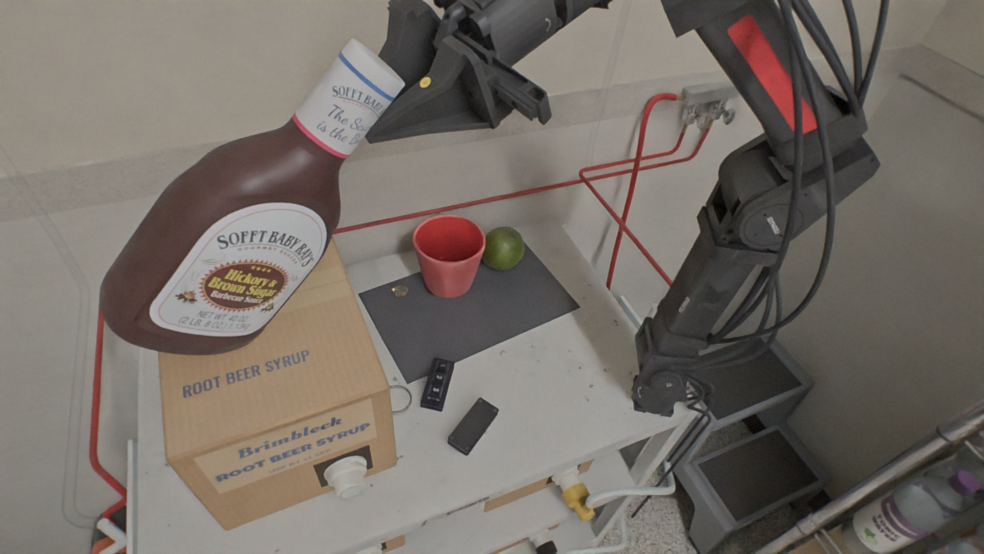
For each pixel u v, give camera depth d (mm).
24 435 906
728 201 497
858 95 401
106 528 563
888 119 1207
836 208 1374
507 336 817
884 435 1395
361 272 884
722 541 1474
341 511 629
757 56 381
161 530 598
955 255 1145
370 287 864
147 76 596
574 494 858
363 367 544
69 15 529
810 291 430
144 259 315
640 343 691
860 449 1471
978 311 1129
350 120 321
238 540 598
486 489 660
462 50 314
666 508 1643
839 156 432
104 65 572
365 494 644
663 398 691
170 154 661
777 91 399
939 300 1196
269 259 347
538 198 993
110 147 633
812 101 346
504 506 903
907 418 1327
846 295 1405
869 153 414
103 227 700
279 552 594
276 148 321
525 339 820
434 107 352
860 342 1399
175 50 589
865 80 393
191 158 675
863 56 1061
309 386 524
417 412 723
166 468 645
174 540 592
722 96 947
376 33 663
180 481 636
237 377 524
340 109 316
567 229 1093
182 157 669
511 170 916
